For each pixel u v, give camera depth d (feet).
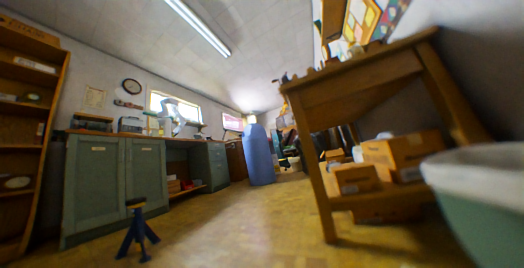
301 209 2.700
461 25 0.935
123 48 5.014
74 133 2.624
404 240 1.132
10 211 2.248
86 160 2.710
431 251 0.910
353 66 1.609
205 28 4.935
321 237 1.661
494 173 0.426
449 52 1.076
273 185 5.499
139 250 1.860
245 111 15.571
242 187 6.345
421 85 1.560
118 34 4.394
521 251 0.436
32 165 2.602
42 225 2.505
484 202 0.464
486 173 0.441
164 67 6.685
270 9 4.864
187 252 1.845
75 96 3.784
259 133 6.618
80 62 4.048
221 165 7.253
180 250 1.913
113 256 1.762
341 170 1.628
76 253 1.827
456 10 0.936
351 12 2.570
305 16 5.356
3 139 2.376
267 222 2.451
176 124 7.466
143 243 1.804
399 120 2.282
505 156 0.672
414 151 1.307
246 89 10.716
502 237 0.455
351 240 1.435
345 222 1.845
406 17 1.410
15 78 2.635
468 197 0.505
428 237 1.046
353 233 1.549
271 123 15.661
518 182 0.392
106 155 3.120
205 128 9.583
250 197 4.396
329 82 1.772
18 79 2.673
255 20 5.231
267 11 4.928
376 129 3.323
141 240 1.818
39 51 2.918
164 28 4.735
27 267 1.640
